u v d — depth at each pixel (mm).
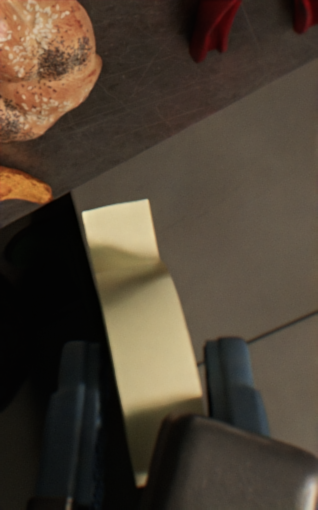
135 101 417
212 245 1491
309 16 376
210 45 391
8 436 2210
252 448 109
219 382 220
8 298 2106
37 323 2312
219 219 1507
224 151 1564
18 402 2240
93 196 1675
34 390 2231
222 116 1601
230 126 1582
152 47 391
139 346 221
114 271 246
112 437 2059
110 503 1988
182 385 217
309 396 1292
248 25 392
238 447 109
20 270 2253
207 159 1576
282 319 1367
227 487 108
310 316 1345
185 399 217
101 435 217
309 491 108
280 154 1502
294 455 109
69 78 361
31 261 2122
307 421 1277
